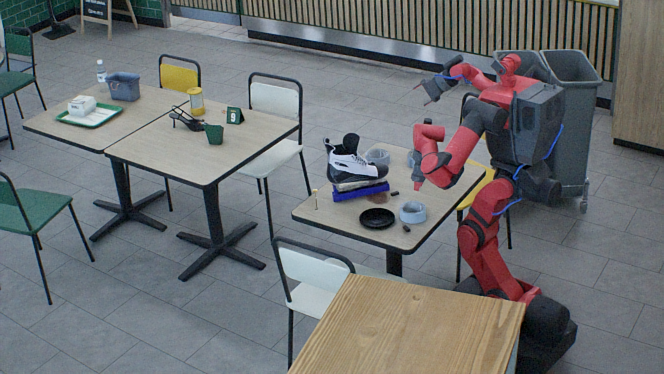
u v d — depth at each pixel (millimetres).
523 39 5935
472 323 2525
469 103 2963
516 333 2467
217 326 3975
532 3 5748
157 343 3879
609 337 3688
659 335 3657
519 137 3042
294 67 6901
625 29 4849
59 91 6847
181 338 3905
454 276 4214
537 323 3410
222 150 4002
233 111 4242
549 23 5763
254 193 5090
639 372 3455
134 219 4860
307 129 5834
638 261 4193
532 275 4169
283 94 4578
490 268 3523
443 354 2410
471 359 2380
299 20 7109
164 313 4084
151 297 4208
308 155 5487
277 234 4669
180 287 4273
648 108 5005
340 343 2487
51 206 4200
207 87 6646
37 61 7603
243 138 4103
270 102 4651
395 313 2597
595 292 3997
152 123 4339
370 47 6821
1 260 4579
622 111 5131
